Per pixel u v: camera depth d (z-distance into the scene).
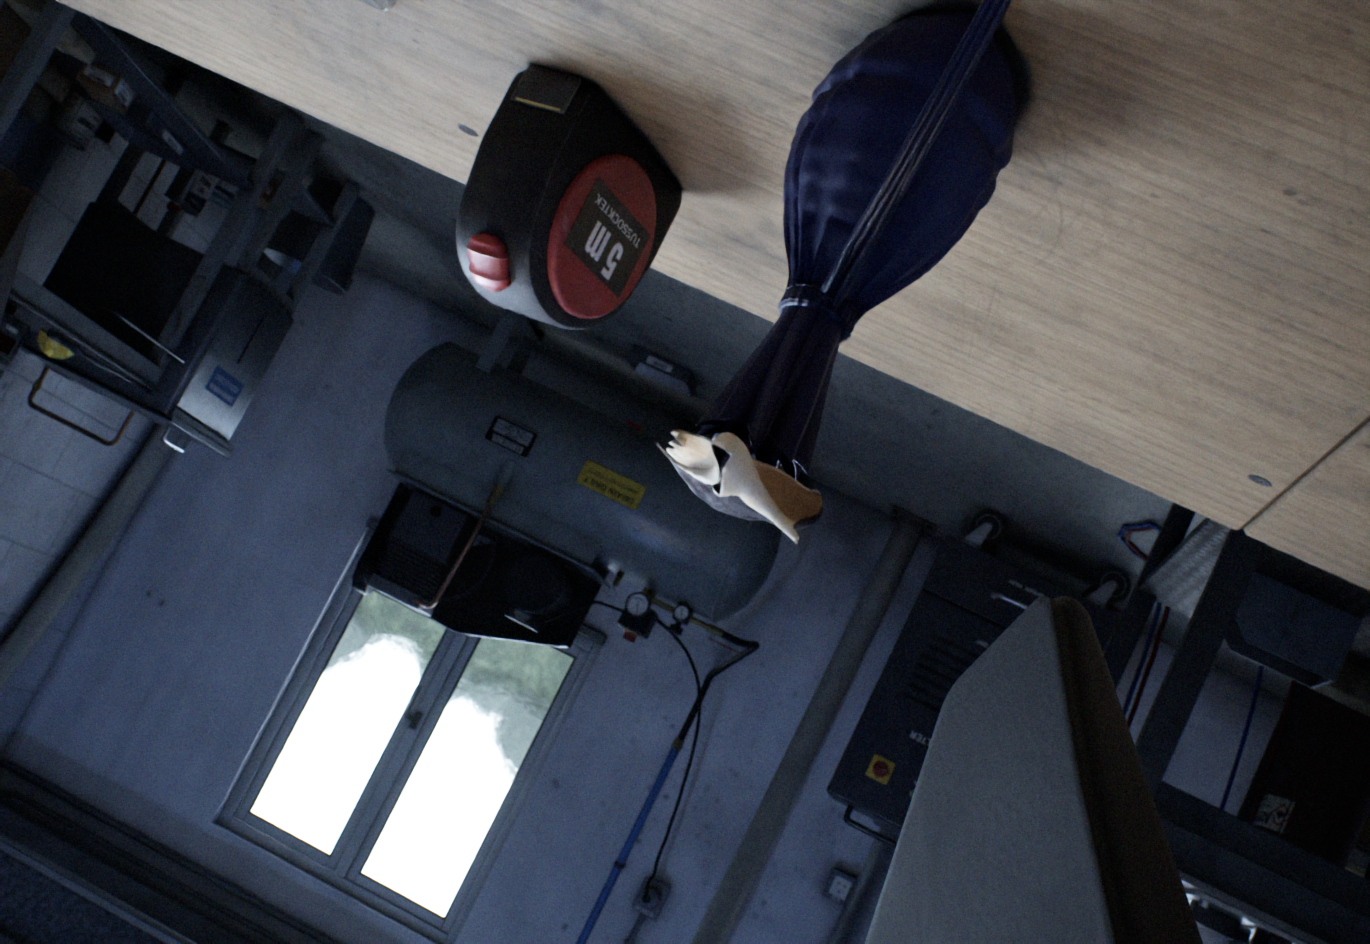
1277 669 3.256
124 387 4.393
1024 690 0.103
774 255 0.601
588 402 5.852
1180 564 3.375
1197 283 0.450
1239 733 5.396
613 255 0.551
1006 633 0.107
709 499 0.390
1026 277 0.505
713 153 0.533
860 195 0.383
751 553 4.994
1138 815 0.094
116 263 4.468
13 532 5.266
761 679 5.591
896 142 0.375
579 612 5.371
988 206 0.468
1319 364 0.462
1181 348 0.499
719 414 0.384
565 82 0.526
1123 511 4.208
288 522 5.875
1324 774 3.827
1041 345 0.555
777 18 0.421
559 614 5.170
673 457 0.417
